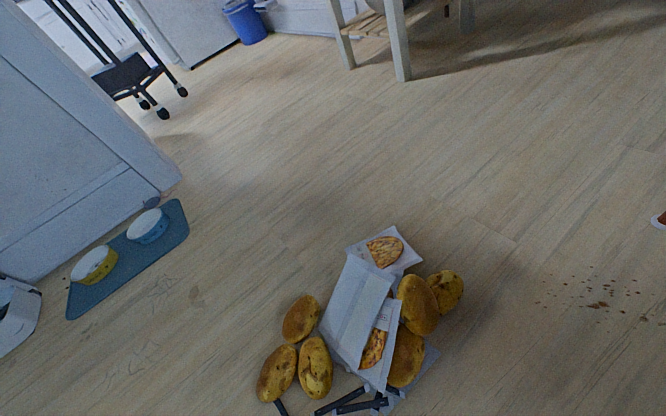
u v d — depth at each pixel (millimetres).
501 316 452
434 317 410
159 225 880
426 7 983
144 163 1001
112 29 3483
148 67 1627
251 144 1108
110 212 1011
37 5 3044
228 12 1996
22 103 773
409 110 908
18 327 766
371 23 1058
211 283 701
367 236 640
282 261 673
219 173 1041
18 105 770
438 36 1192
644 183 516
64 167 890
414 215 635
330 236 675
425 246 576
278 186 872
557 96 733
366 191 734
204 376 549
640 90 657
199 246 808
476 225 570
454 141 748
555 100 726
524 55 900
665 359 362
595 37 841
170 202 1012
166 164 1046
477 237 552
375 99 1023
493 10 1183
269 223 775
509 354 417
